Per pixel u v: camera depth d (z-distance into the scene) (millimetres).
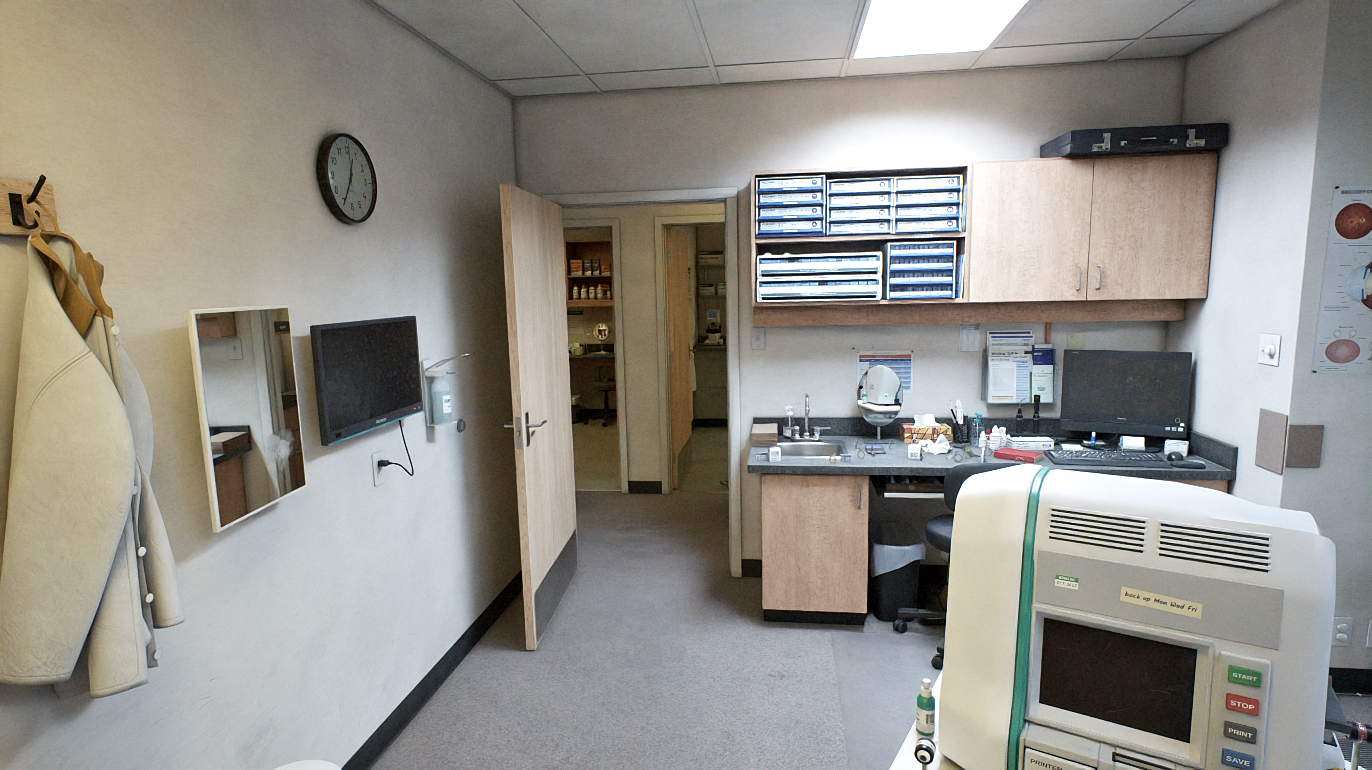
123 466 1343
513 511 3790
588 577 4023
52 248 1338
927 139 3535
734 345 3798
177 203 1699
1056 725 1254
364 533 2449
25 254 1358
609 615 3557
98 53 1504
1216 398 3104
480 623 3367
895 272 3344
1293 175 2631
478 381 3362
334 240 2290
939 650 2981
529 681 2982
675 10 2621
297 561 2112
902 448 3489
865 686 2884
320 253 2221
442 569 3004
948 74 3479
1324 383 2627
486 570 3446
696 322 8362
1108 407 3391
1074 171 3165
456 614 3131
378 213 2539
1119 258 3191
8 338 1328
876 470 3170
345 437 2222
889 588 3386
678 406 5745
